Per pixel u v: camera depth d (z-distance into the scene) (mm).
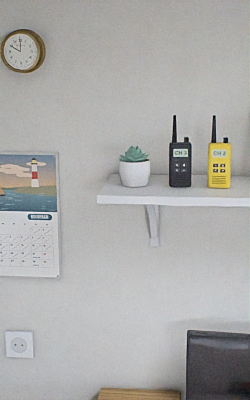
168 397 2179
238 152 2056
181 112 2050
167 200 1831
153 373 2238
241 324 2169
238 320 2168
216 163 1900
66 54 2051
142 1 1994
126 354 2234
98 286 2195
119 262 2171
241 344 2030
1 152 2129
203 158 2071
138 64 2034
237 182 1981
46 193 2140
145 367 2237
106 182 1994
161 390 2248
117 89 2056
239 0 1964
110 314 2211
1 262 2205
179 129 2061
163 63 2025
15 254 2194
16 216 2167
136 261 2164
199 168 2079
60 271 2190
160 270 2161
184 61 2017
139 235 2145
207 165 2075
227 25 1982
